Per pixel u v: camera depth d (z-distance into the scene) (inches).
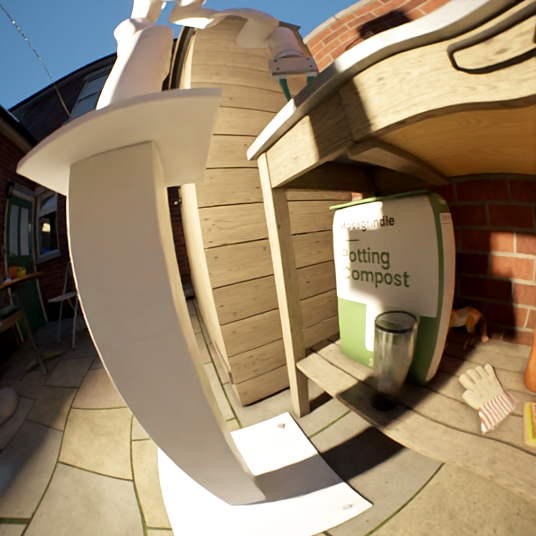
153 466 12.87
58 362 31.66
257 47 11.63
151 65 5.21
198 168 9.77
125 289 5.95
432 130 6.26
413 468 8.37
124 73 4.41
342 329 20.20
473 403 6.30
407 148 9.23
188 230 42.48
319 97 9.46
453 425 6.30
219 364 38.36
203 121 5.54
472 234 15.27
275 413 23.99
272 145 16.33
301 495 10.03
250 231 24.16
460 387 9.50
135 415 6.09
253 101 22.68
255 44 11.01
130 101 3.42
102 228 5.44
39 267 63.86
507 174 7.06
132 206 5.82
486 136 3.97
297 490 10.86
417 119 5.66
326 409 23.11
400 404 11.69
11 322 19.39
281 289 20.08
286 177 15.57
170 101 3.98
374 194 25.39
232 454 8.07
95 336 5.49
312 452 16.07
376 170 24.26
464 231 16.27
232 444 9.58
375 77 5.92
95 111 2.97
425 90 4.13
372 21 9.13
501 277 11.70
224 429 9.12
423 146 8.51
